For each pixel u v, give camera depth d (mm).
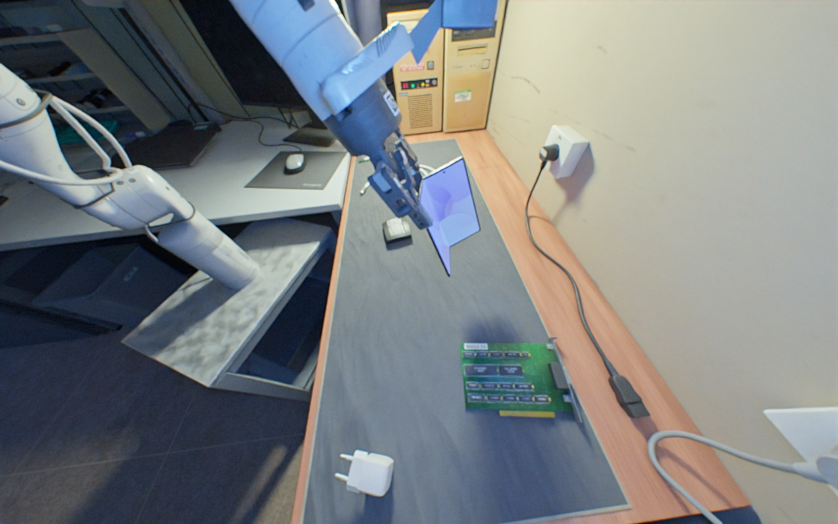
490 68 769
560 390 339
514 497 278
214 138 958
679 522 352
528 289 458
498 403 337
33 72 886
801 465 194
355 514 278
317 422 339
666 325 336
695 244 289
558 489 280
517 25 622
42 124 269
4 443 917
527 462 297
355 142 221
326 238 717
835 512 210
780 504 243
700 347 297
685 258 302
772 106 217
